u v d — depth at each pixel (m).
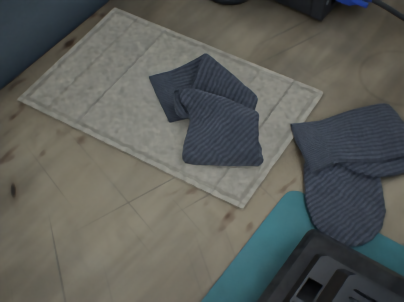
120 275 0.601
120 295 0.590
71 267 0.607
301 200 0.646
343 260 0.571
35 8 0.739
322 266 0.550
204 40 0.786
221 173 0.666
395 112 0.695
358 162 0.659
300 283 0.545
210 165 0.672
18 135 0.702
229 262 0.608
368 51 0.772
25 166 0.677
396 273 0.569
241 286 0.591
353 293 0.512
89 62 0.763
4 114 0.720
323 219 0.627
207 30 0.797
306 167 0.664
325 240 0.583
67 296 0.590
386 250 0.611
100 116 0.714
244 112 0.664
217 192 0.652
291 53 0.771
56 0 0.761
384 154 0.662
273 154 0.680
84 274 0.602
